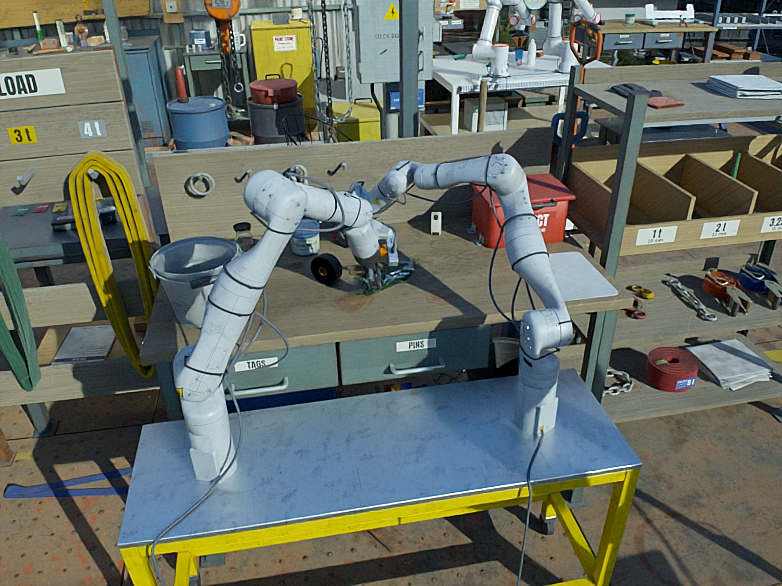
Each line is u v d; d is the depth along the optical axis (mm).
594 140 5768
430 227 2170
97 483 2306
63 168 1861
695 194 2249
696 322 2233
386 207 1824
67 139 1822
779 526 2069
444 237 2099
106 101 1791
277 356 1640
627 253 1962
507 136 2120
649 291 2379
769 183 2173
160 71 5841
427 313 1691
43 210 2461
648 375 2487
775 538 2028
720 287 2345
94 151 1802
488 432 1557
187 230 2084
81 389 2252
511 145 2139
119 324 2069
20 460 2404
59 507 2204
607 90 2000
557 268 1890
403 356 1714
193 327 1653
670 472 2304
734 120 4061
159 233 2165
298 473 1453
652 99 1853
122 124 1830
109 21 3541
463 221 2208
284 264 1952
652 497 2206
